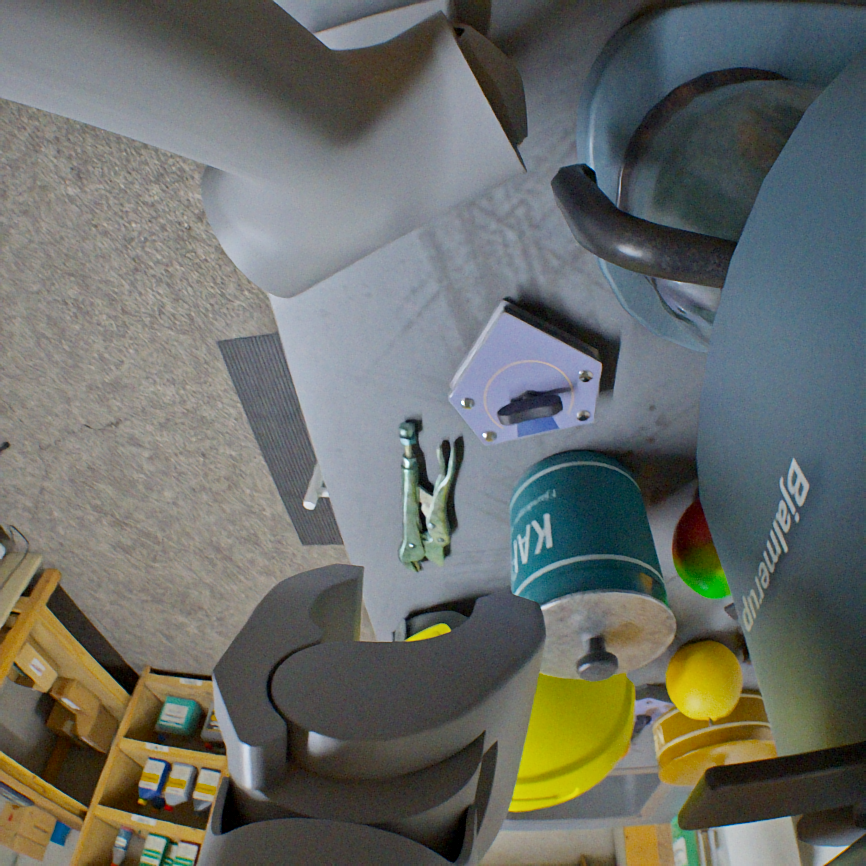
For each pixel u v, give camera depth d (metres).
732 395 0.112
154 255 1.283
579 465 0.394
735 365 0.110
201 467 1.728
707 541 0.375
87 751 2.694
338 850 0.088
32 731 2.516
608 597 0.309
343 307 0.352
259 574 2.058
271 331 1.401
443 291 0.340
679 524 0.404
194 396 1.551
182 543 1.990
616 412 0.385
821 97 0.086
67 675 2.399
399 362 0.375
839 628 0.070
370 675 0.134
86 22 0.068
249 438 1.633
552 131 0.275
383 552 0.499
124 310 1.387
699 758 0.605
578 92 0.261
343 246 0.192
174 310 1.379
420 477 0.438
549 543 0.353
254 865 0.085
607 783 1.083
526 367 0.346
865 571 0.064
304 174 0.148
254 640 0.143
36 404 1.623
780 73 0.208
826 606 0.074
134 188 1.175
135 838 2.304
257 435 1.619
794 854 0.594
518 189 0.297
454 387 0.362
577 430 0.398
